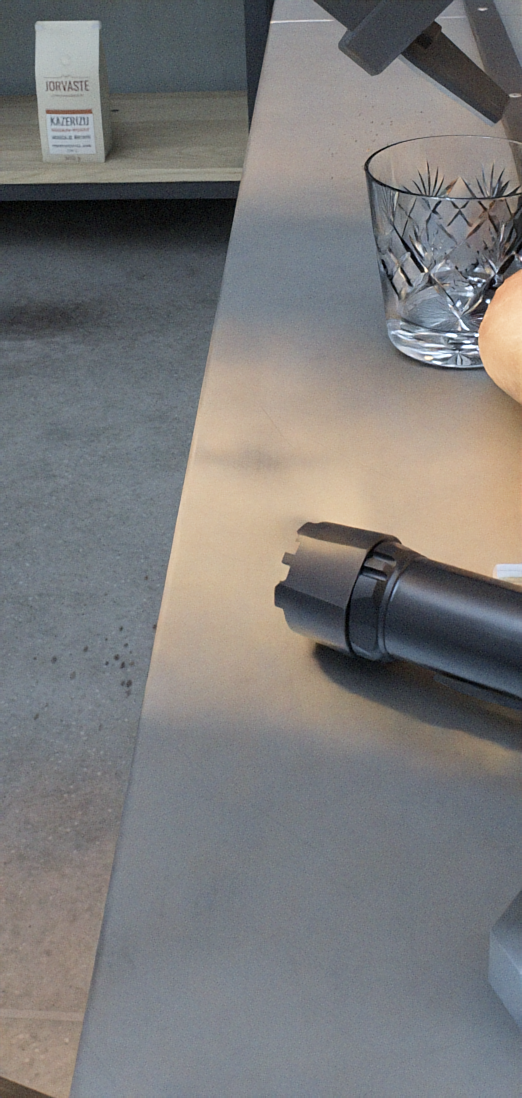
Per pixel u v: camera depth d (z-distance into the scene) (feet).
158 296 8.577
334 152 2.950
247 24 8.287
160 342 8.011
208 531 1.717
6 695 5.364
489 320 1.852
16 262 9.169
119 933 1.187
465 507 1.735
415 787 1.320
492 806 1.294
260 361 2.114
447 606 1.387
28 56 10.279
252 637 1.530
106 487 6.657
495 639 1.350
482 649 1.355
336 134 3.055
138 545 6.214
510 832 1.265
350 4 2.339
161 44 10.145
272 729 1.400
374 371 2.067
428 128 3.060
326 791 1.321
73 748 5.087
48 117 8.758
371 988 1.126
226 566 1.650
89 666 5.492
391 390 2.012
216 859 1.254
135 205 9.993
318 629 1.455
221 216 9.716
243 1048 1.084
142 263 9.048
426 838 1.263
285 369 2.087
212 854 1.259
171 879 1.236
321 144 3.001
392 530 1.699
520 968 1.073
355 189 2.747
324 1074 1.061
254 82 8.408
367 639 1.427
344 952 1.159
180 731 1.404
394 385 2.025
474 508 1.732
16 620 5.777
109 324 8.258
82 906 4.446
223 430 1.935
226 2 9.988
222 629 1.545
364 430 1.915
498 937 1.100
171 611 1.579
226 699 1.443
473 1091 1.043
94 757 5.040
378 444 1.880
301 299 2.304
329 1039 1.087
